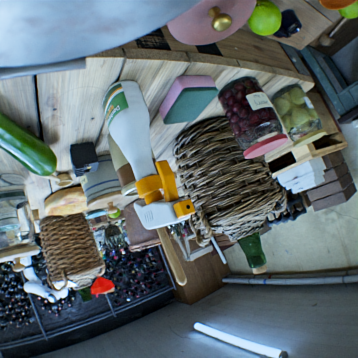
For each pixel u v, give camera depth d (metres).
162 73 0.298
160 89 0.334
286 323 1.726
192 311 2.878
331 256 2.083
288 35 0.343
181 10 0.060
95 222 1.807
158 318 2.995
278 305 2.132
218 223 0.494
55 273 0.799
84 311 2.860
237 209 0.451
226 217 0.456
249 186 0.454
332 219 2.034
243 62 0.356
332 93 1.311
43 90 0.238
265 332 1.731
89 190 0.473
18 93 0.222
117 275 3.231
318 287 2.094
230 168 0.466
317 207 1.684
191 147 0.499
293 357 1.231
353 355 0.916
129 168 0.380
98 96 0.295
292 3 0.312
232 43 0.375
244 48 0.389
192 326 2.406
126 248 3.272
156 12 0.057
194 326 2.282
